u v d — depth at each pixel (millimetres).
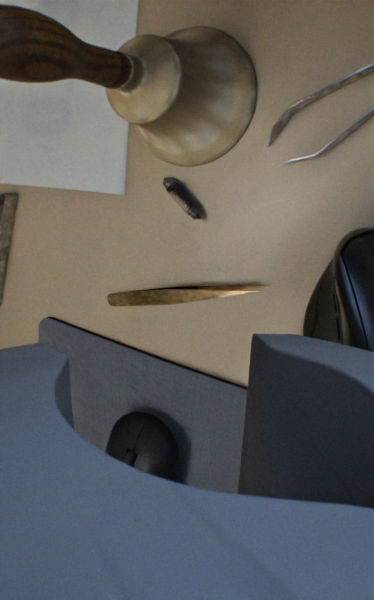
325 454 76
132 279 290
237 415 269
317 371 78
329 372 75
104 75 167
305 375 81
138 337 298
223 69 211
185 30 225
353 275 158
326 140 212
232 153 238
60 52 136
